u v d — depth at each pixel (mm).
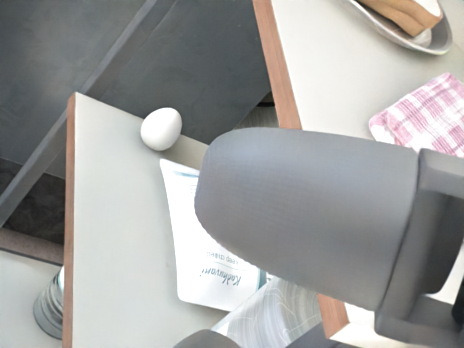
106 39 989
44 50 990
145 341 738
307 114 508
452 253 122
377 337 420
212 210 118
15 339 1029
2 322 1032
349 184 110
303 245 112
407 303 113
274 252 114
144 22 832
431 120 573
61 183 1192
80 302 718
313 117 511
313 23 599
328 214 110
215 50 1025
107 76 883
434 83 623
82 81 1037
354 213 109
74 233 763
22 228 1264
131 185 854
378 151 115
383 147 118
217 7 972
